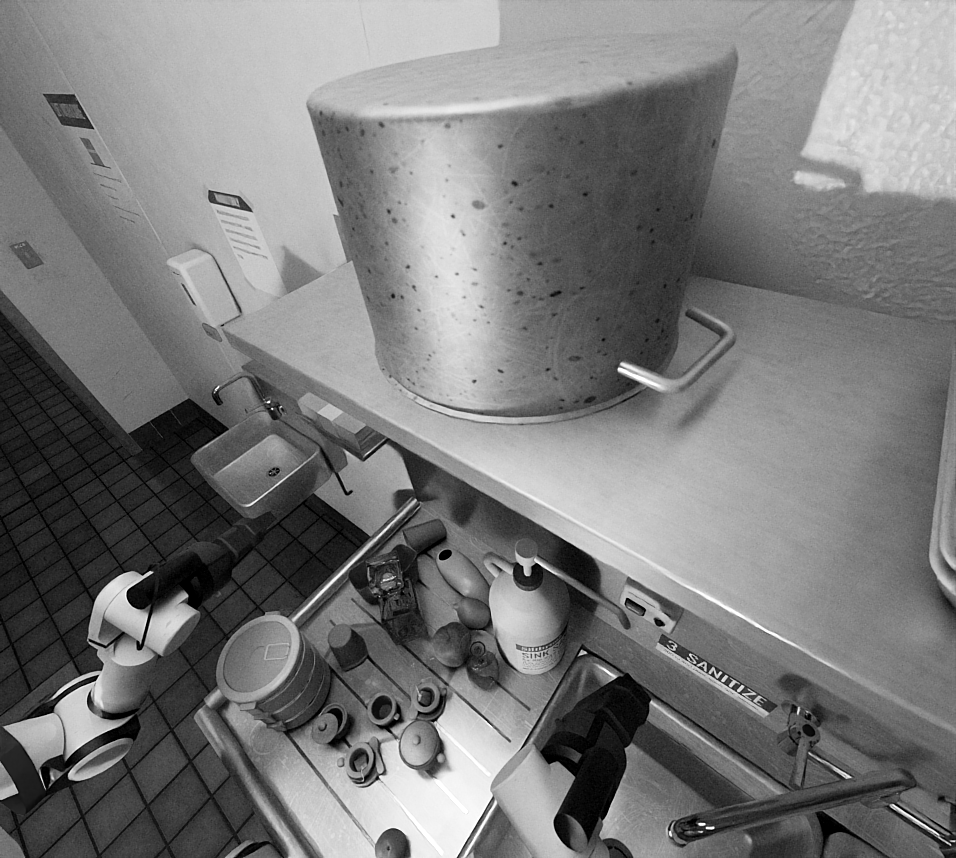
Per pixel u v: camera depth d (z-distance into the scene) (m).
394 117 0.220
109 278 2.366
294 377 0.429
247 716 0.941
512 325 0.280
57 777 0.650
